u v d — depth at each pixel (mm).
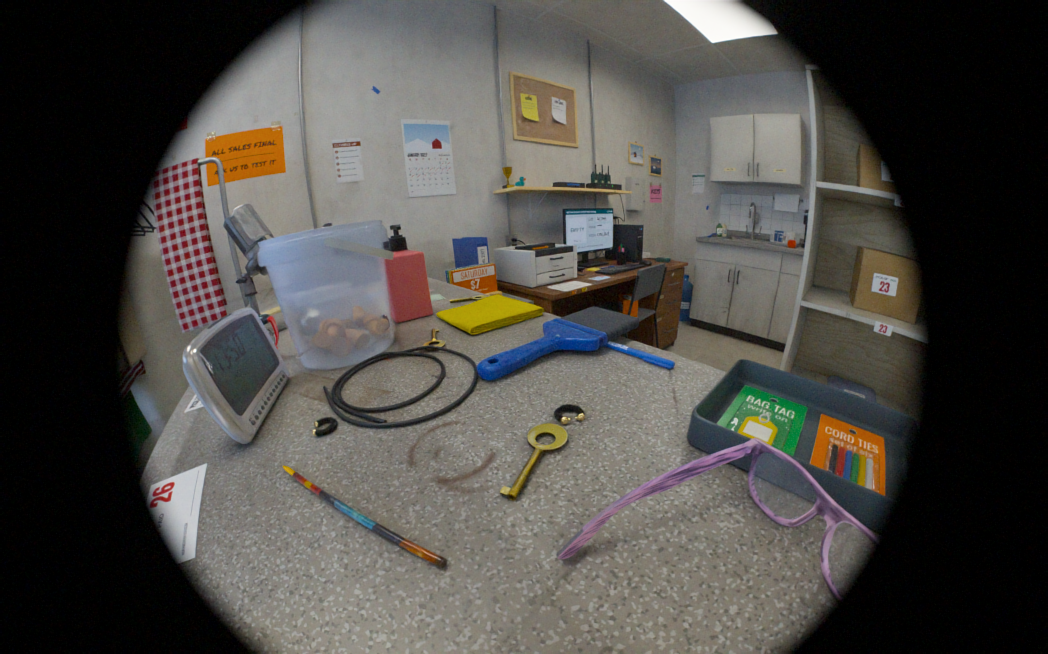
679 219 3303
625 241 2356
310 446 259
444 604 138
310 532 174
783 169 2024
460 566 159
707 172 2854
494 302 615
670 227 3337
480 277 1533
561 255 1752
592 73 2086
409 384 362
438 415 299
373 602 135
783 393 272
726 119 2237
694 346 2608
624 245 2376
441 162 1673
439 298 743
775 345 2413
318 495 202
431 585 148
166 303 1008
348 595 137
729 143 2311
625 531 173
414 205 1668
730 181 2461
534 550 167
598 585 144
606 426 270
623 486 206
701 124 2695
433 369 395
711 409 265
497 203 1980
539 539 174
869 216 764
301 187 1285
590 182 2413
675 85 2713
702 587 132
